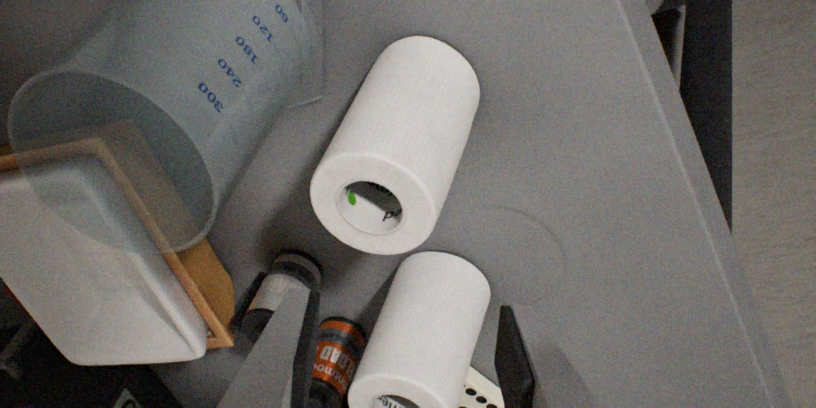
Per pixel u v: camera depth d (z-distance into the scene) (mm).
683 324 414
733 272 409
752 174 751
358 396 382
